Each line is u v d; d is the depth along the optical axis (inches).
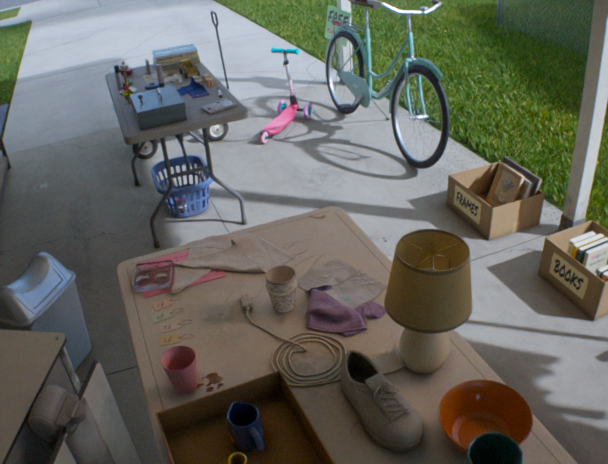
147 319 59.17
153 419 47.77
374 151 156.49
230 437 43.78
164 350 55.08
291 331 56.33
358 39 163.72
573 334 91.73
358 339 54.69
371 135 165.69
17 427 40.70
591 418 76.64
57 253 124.41
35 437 43.83
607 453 71.12
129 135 102.64
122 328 101.88
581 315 95.43
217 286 63.23
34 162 168.81
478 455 36.08
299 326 56.87
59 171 161.39
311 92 200.52
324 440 44.97
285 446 44.45
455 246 47.24
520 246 114.50
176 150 166.57
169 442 45.33
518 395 43.45
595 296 92.06
